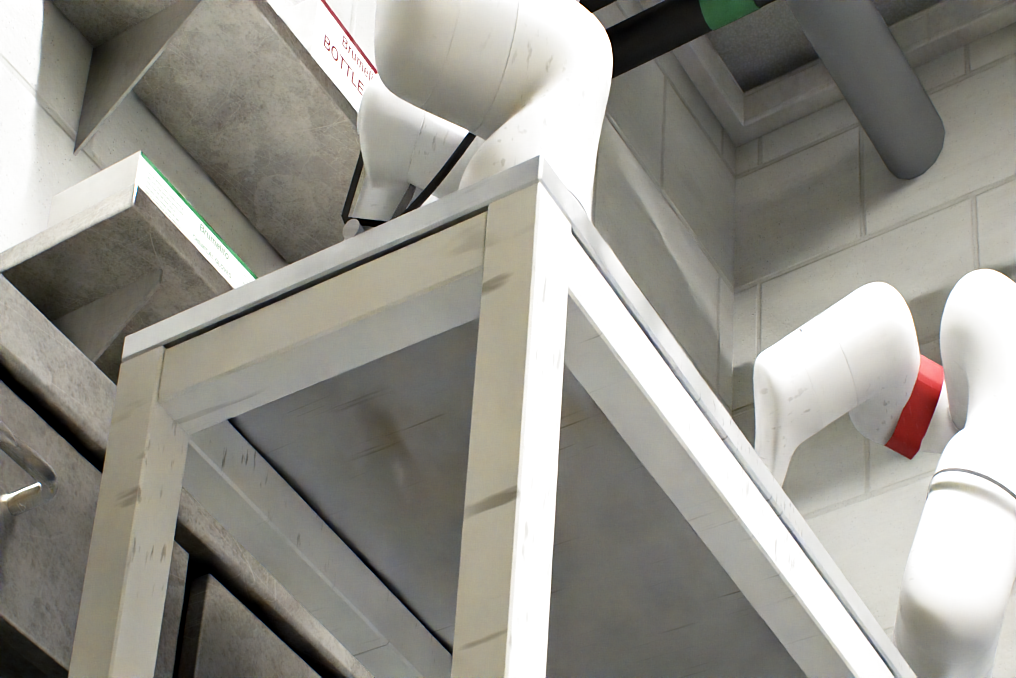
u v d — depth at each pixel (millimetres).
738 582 1415
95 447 1430
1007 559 2005
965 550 2001
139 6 2419
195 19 2425
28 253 2224
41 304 2274
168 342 1352
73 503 1409
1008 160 3599
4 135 2321
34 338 1393
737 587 1485
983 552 2001
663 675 1571
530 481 1142
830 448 3567
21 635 1349
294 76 2474
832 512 3511
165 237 2185
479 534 1133
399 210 2129
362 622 1487
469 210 1245
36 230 2332
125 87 2398
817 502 3537
